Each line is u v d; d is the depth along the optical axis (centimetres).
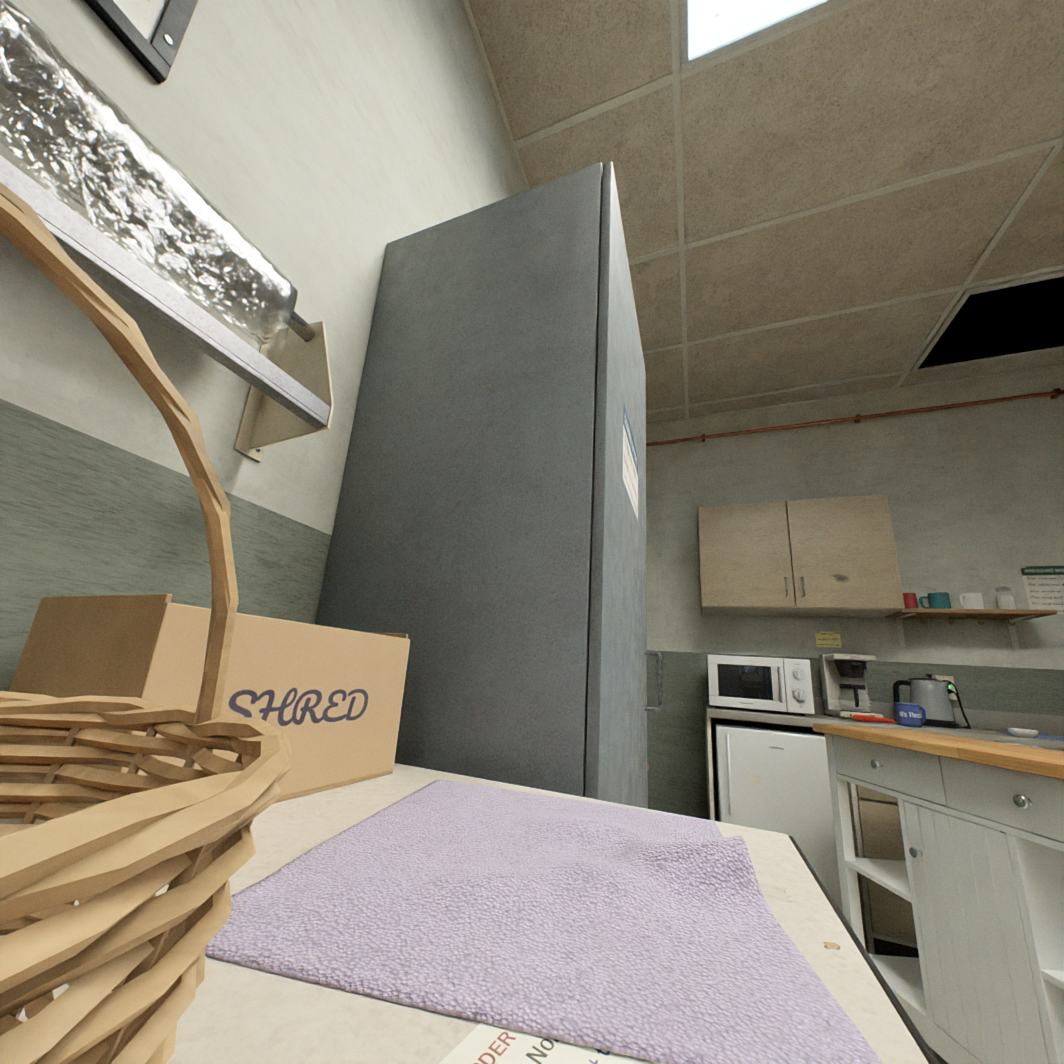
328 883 22.1
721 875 24.6
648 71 138.2
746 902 23.2
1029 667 215.9
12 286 39.6
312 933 18.4
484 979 16.3
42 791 15.6
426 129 105.7
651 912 21.9
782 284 207.1
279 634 35.6
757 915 22.3
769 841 34.3
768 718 199.3
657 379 278.3
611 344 65.8
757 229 182.5
